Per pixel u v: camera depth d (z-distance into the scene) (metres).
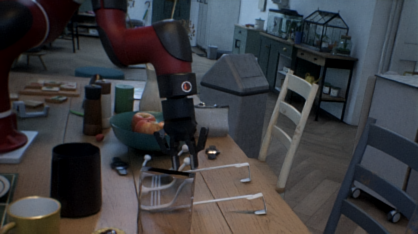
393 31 4.964
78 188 0.906
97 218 0.937
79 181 0.903
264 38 6.747
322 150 4.164
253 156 3.381
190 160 1.072
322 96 5.206
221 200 1.030
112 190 1.070
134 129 1.301
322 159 3.914
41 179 1.072
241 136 3.163
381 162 2.961
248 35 7.614
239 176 1.268
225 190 1.164
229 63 3.028
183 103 1.041
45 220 0.740
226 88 3.070
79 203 0.915
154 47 1.022
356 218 1.428
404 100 2.774
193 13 10.216
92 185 0.925
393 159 2.874
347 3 5.395
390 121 2.877
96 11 1.039
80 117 1.574
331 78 5.728
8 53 1.087
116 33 1.036
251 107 3.165
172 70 1.024
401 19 4.907
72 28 7.135
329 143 4.416
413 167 1.260
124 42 1.030
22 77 2.008
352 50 5.274
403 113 2.786
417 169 1.242
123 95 1.665
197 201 1.080
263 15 8.063
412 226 1.181
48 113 1.566
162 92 1.039
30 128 1.396
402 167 2.818
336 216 1.493
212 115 1.551
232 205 1.086
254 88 3.127
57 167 0.862
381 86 2.923
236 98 3.044
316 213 2.865
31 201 0.791
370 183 1.399
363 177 1.424
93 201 0.937
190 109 1.055
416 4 4.932
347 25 5.387
